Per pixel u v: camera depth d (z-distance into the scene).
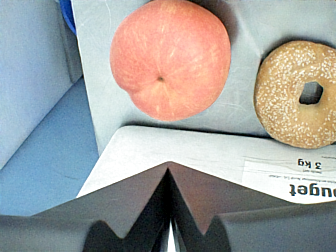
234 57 0.345
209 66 0.283
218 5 0.326
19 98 0.994
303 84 0.323
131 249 0.061
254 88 0.339
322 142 0.336
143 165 0.346
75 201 0.075
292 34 0.324
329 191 0.309
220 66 0.290
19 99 0.994
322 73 0.311
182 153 0.357
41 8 1.058
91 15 0.354
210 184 0.084
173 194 0.095
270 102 0.328
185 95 0.289
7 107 0.948
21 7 0.969
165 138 0.376
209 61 0.282
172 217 0.102
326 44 0.321
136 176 0.095
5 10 0.908
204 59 0.280
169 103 0.294
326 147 0.356
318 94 0.343
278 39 0.328
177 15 0.279
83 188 0.331
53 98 1.155
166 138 0.376
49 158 0.961
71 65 1.216
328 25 0.312
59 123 1.087
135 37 0.281
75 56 1.235
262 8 0.319
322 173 0.327
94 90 0.391
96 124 0.410
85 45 0.370
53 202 0.833
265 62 0.325
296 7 0.312
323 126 0.328
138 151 0.362
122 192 0.081
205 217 0.064
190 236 0.069
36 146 1.007
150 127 0.393
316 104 0.337
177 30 0.275
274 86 0.321
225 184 0.083
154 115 0.306
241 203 0.069
